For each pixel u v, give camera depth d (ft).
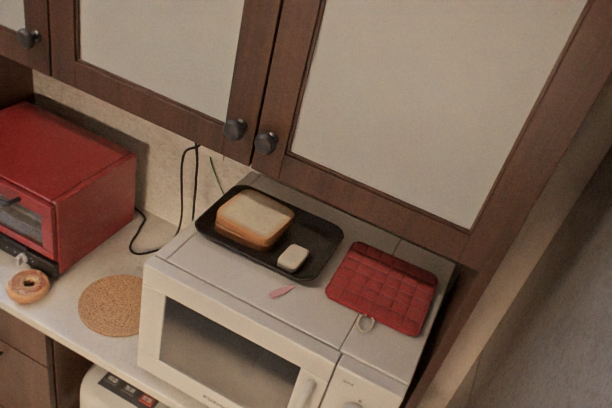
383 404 2.920
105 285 4.247
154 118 3.096
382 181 2.711
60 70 3.221
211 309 3.141
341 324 3.147
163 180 4.792
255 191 3.724
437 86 2.381
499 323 3.926
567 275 2.741
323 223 3.743
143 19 2.847
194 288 3.135
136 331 3.979
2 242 4.231
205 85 2.879
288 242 3.581
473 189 2.534
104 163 4.281
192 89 2.926
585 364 1.961
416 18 2.285
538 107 2.226
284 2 2.461
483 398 3.318
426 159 2.561
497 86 2.278
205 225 3.514
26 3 3.087
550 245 3.455
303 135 2.775
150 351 3.598
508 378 2.948
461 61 2.291
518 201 2.444
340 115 2.638
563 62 2.111
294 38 2.522
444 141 2.484
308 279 3.269
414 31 2.313
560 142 2.253
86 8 2.965
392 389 2.880
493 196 2.481
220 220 3.465
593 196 2.960
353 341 3.068
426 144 2.526
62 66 3.199
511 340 3.298
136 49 2.955
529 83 2.222
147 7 2.802
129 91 3.079
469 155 2.466
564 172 3.396
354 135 2.657
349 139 2.678
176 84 2.954
